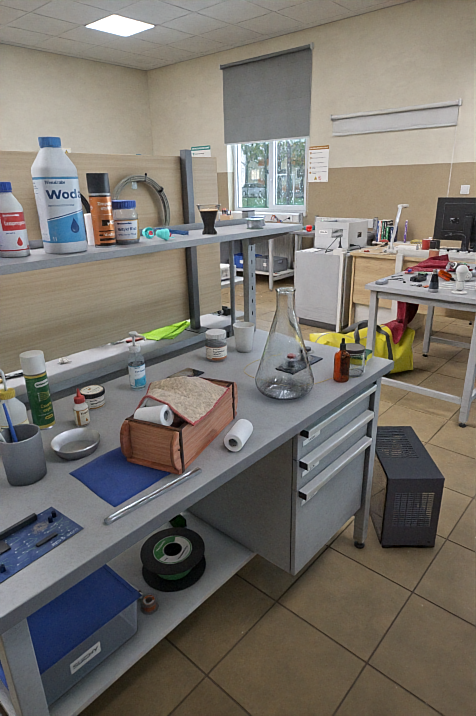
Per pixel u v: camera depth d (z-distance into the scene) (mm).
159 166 1578
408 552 1768
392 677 1328
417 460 1781
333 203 5981
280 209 6661
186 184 1647
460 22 4566
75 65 6633
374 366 1498
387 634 1453
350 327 3284
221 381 1159
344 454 1499
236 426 1059
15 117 6199
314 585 1633
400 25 4917
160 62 6976
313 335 3242
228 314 3686
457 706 1253
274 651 1408
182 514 1720
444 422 2697
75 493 914
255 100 6300
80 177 1379
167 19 5157
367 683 1313
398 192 5405
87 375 1450
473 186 4882
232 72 6422
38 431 941
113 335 1588
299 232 5851
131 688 1314
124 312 1601
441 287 2641
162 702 1277
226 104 6629
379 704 1261
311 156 5996
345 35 5311
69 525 826
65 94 6616
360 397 1443
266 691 1299
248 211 1691
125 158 1476
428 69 4858
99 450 1059
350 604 1557
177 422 1096
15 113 6189
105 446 1075
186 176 1637
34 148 6462
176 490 915
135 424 973
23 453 916
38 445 939
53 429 1155
